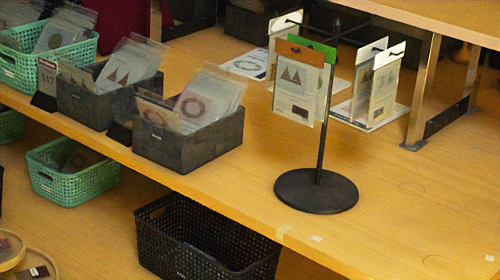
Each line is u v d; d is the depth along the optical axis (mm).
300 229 1561
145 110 1712
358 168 1796
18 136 2572
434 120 1969
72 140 2405
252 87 2151
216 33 2500
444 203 1688
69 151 2406
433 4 1822
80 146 2355
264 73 2225
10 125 2528
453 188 1748
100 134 1848
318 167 1658
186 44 2397
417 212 1648
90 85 1823
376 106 1496
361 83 1505
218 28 2542
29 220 2178
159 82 1951
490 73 2371
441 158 1868
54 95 1935
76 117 1888
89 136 1836
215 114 1775
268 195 1664
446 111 2022
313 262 2103
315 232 1555
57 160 2375
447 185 1757
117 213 2240
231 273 1793
